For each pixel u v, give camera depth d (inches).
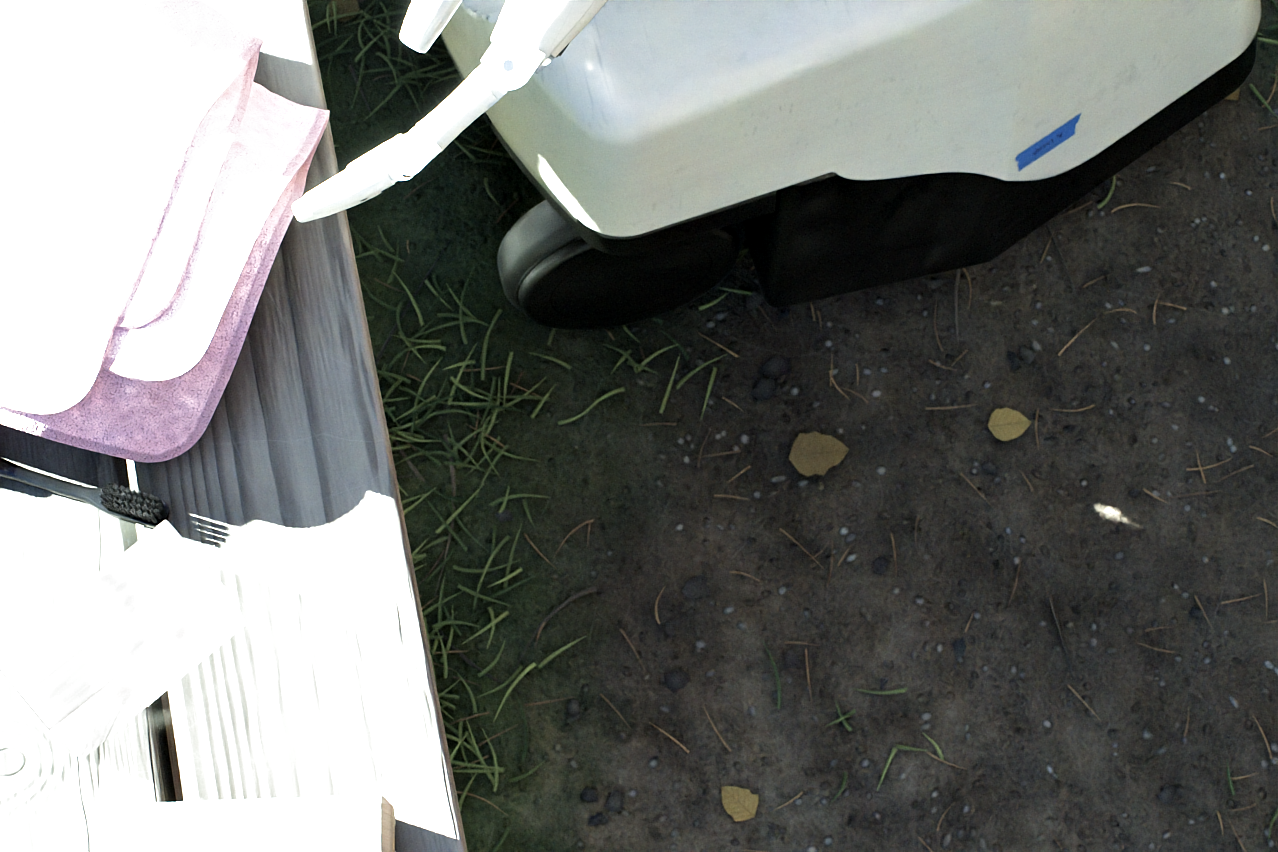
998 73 58.62
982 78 58.52
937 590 65.41
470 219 69.16
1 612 31.58
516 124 58.35
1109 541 66.09
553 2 28.06
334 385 32.84
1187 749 64.00
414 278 68.49
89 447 31.23
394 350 67.69
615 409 67.17
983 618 65.12
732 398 67.51
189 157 31.77
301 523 32.11
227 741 31.01
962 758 63.68
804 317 68.42
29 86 32.03
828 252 63.73
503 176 69.80
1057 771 63.64
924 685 64.37
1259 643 64.99
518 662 64.39
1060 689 64.52
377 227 68.94
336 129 70.29
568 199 58.62
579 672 64.50
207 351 31.32
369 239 68.81
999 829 63.04
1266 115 70.93
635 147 54.64
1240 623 65.20
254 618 31.62
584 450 66.69
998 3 56.15
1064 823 63.14
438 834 30.63
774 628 64.98
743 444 67.00
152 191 31.72
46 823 30.58
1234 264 69.21
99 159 31.94
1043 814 63.23
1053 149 63.31
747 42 54.64
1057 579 65.72
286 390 32.80
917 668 64.54
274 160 32.39
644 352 67.92
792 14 54.93
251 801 29.55
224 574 31.83
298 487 32.30
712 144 56.11
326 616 31.65
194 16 33.18
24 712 31.10
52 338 30.93
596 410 67.13
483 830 62.90
